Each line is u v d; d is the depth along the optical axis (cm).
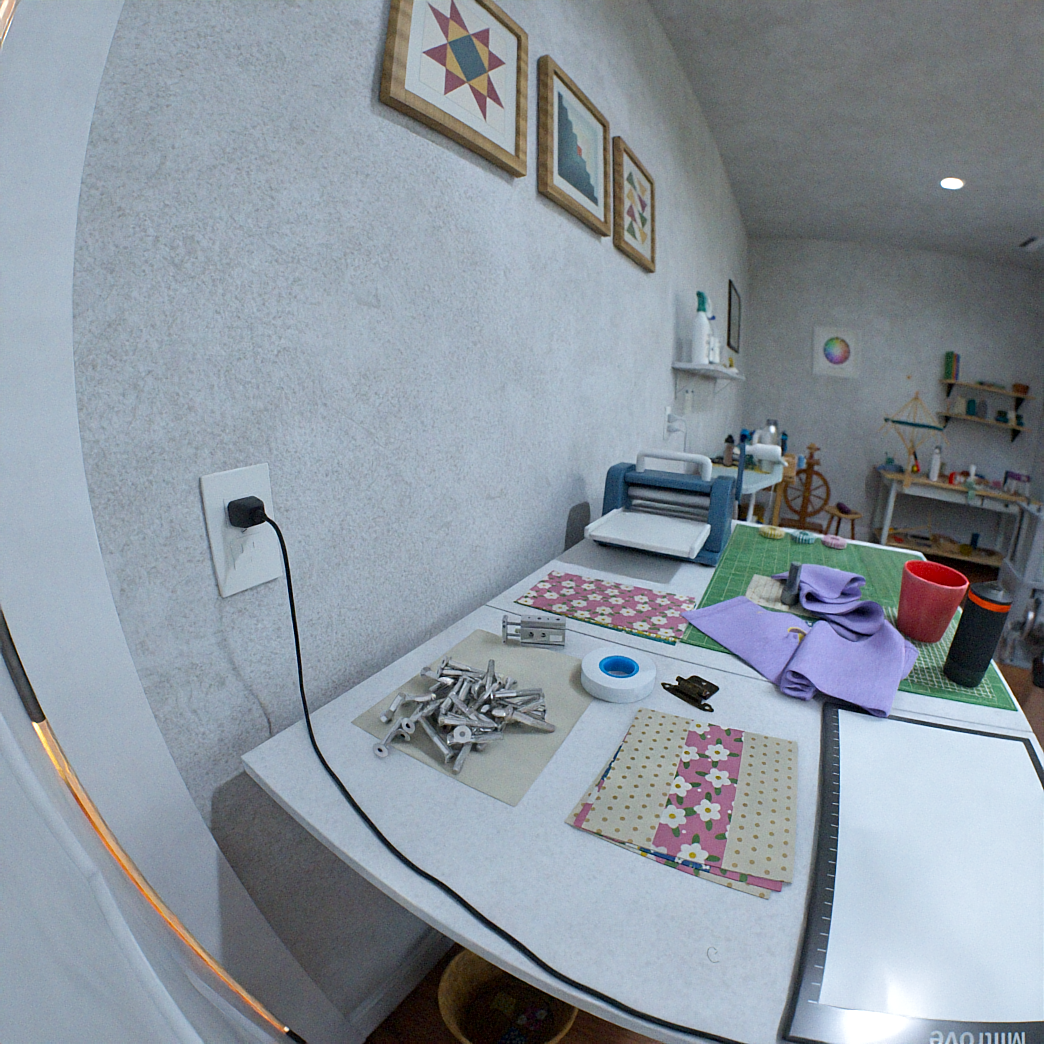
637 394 129.3
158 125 22.9
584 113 76.6
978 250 237.0
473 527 71.8
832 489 381.4
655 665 53.0
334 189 39.6
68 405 23.1
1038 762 26.1
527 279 72.9
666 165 131.0
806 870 25.0
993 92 81.5
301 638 47.1
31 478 21.5
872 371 336.7
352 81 36.4
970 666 40.1
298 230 37.7
